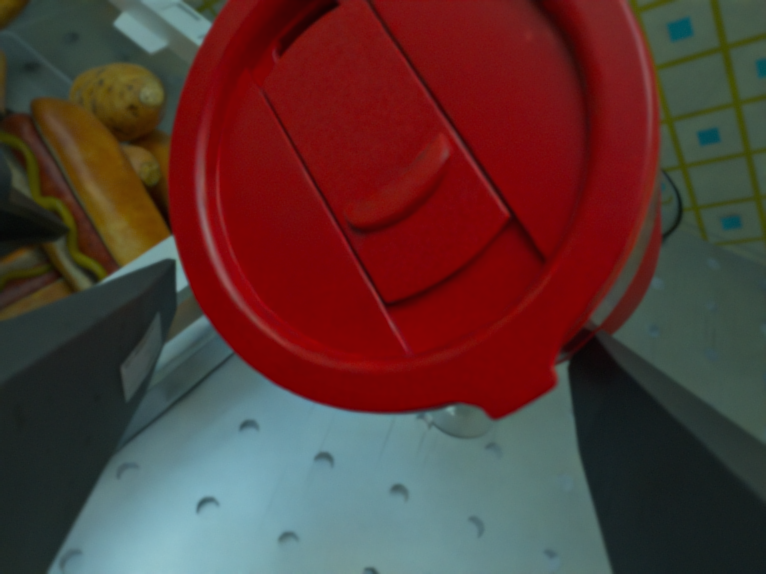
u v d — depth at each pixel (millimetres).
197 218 92
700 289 522
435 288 81
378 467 377
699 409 78
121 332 80
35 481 68
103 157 312
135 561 321
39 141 304
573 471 403
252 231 92
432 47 82
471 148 79
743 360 488
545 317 70
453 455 392
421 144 81
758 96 445
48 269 347
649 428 80
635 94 67
